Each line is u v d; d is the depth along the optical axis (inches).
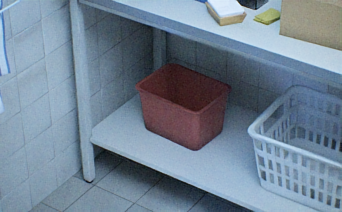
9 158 134.77
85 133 142.96
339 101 133.86
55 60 136.76
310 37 113.76
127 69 154.28
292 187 129.05
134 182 148.67
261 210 129.45
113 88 152.34
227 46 116.31
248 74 149.20
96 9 141.43
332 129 136.35
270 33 116.29
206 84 143.70
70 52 139.27
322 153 138.87
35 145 139.11
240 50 115.39
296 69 111.69
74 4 130.89
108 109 153.03
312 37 113.61
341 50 112.39
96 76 147.08
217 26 117.92
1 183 135.00
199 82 144.48
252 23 118.48
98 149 154.27
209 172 136.41
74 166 149.79
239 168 137.13
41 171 142.50
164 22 120.63
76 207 143.70
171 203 144.25
